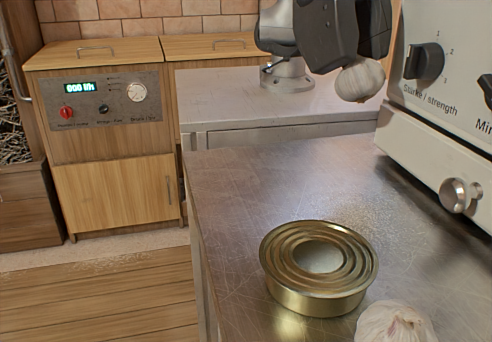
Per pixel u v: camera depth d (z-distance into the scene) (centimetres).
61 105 146.0
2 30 138.8
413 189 44.2
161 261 166.1
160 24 191.4
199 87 72.7
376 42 40.8
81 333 133.2
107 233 180.4
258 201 42.2
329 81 76.1
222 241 36.1
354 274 28.3
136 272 160.2
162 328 135.3
